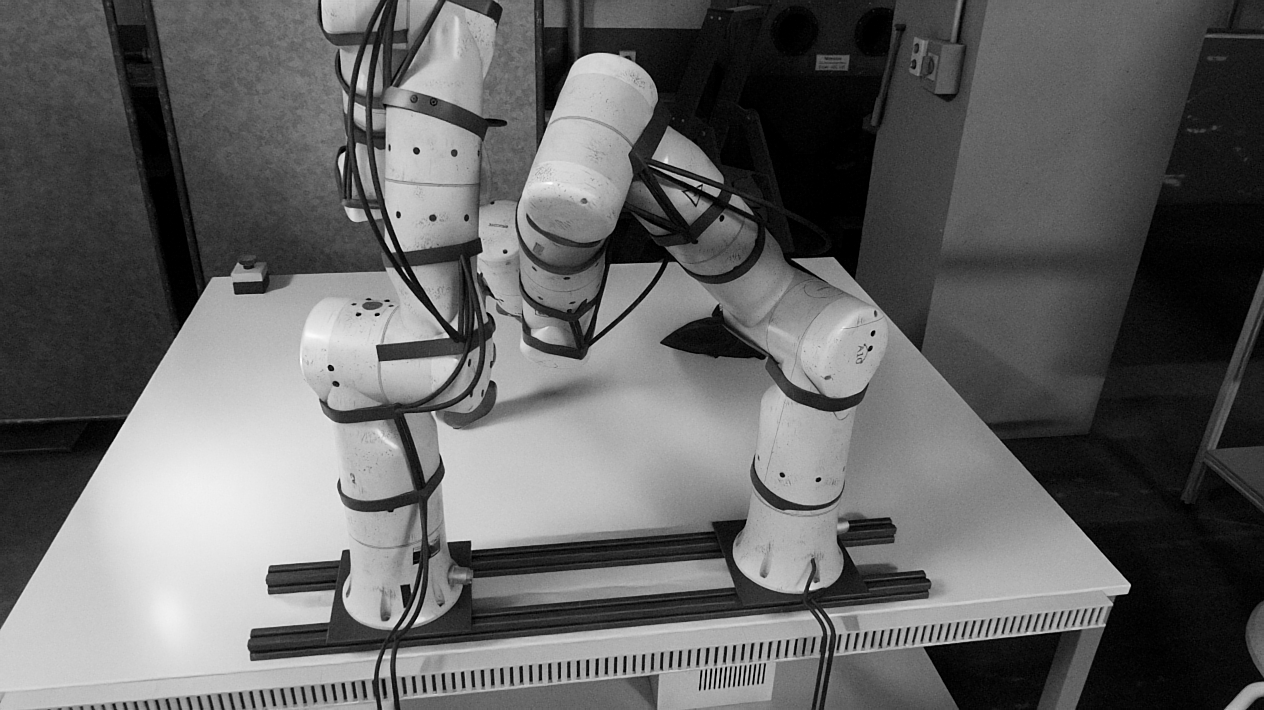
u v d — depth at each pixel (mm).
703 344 2014
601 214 909
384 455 1101
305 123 2427
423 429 1136
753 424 1745
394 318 1056
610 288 2280
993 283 2963
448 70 987
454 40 986
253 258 2173
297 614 1270
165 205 4240
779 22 4186
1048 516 1521
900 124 3131
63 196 2450
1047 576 1389
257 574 1338
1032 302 3018
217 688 1155
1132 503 2947
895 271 3218
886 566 1399
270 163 2461
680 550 1383
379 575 1183
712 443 1683
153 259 2562
